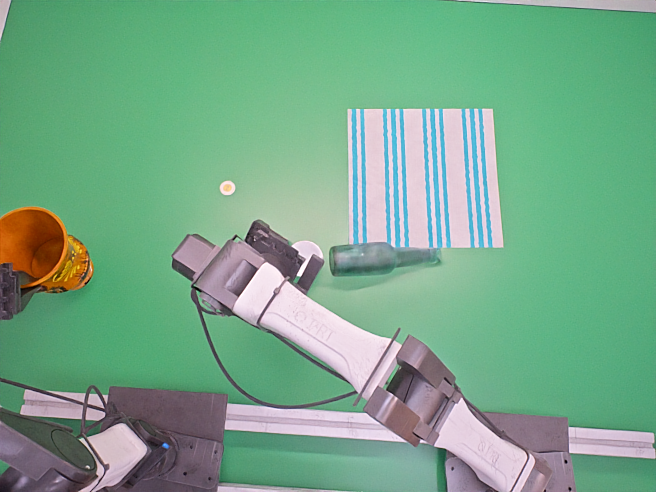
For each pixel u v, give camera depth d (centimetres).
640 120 109.5
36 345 97.6
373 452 92.9
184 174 106.3
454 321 98.8
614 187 105.7
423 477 91.9
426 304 99.6
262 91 111.1
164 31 114.8
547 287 100.5
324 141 108.2
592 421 94.3
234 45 113.9
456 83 111.6
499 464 69.3
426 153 107.4
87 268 95.0
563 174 106.4
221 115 109.7
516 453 71.4
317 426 90.2
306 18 115.7
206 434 89.3
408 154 107.4
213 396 90.9
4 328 98.4
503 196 105.2
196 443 88.0
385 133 108.6
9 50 113.6
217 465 87.1
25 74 112.1
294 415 90.7
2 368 96.5
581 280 100.9
